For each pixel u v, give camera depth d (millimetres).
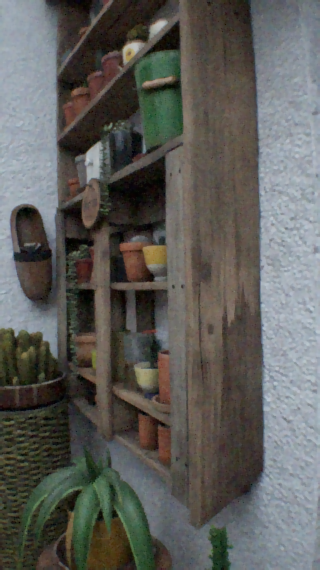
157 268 773
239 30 641
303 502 584
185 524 865
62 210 1196
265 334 654
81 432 1338
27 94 1263
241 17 644
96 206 898
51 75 1302
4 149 1228
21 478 972
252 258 647
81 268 1121
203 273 599
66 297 1203
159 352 766
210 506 600
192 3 596
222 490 611
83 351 1147
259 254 660
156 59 675
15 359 1032
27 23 1261
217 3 620
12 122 1241
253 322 646
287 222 611
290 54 592
